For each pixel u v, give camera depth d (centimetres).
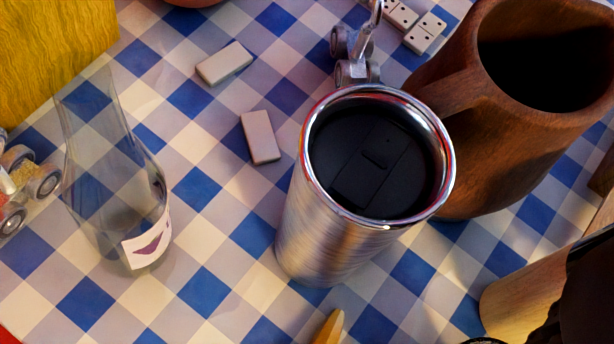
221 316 43.3
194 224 45.7
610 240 20.1
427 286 47.2
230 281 44.5
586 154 55.4
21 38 39.9
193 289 43.7
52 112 47.1
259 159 48.0
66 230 43.7
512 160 37.9
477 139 37.4
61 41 43.9
